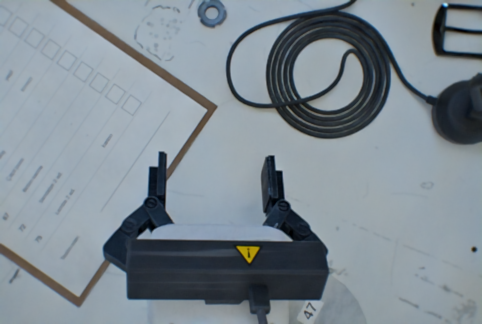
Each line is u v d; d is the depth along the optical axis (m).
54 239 0.590
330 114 0.596
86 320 0.592
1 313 0.592
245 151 0.598
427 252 0.595
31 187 0.592
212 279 0.384
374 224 0.596
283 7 0.603
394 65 0.597
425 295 0.594
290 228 0.481
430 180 0.598
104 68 0.596
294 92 0.596
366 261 0.595
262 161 0.598
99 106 0.595
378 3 0.603
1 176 0.592
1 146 0.593
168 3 0.603
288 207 0.483
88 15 0.602
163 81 0.596
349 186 0.597
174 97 0.595
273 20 0.598
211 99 0.600
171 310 0.418
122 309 0.593
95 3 0.603
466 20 0.603
